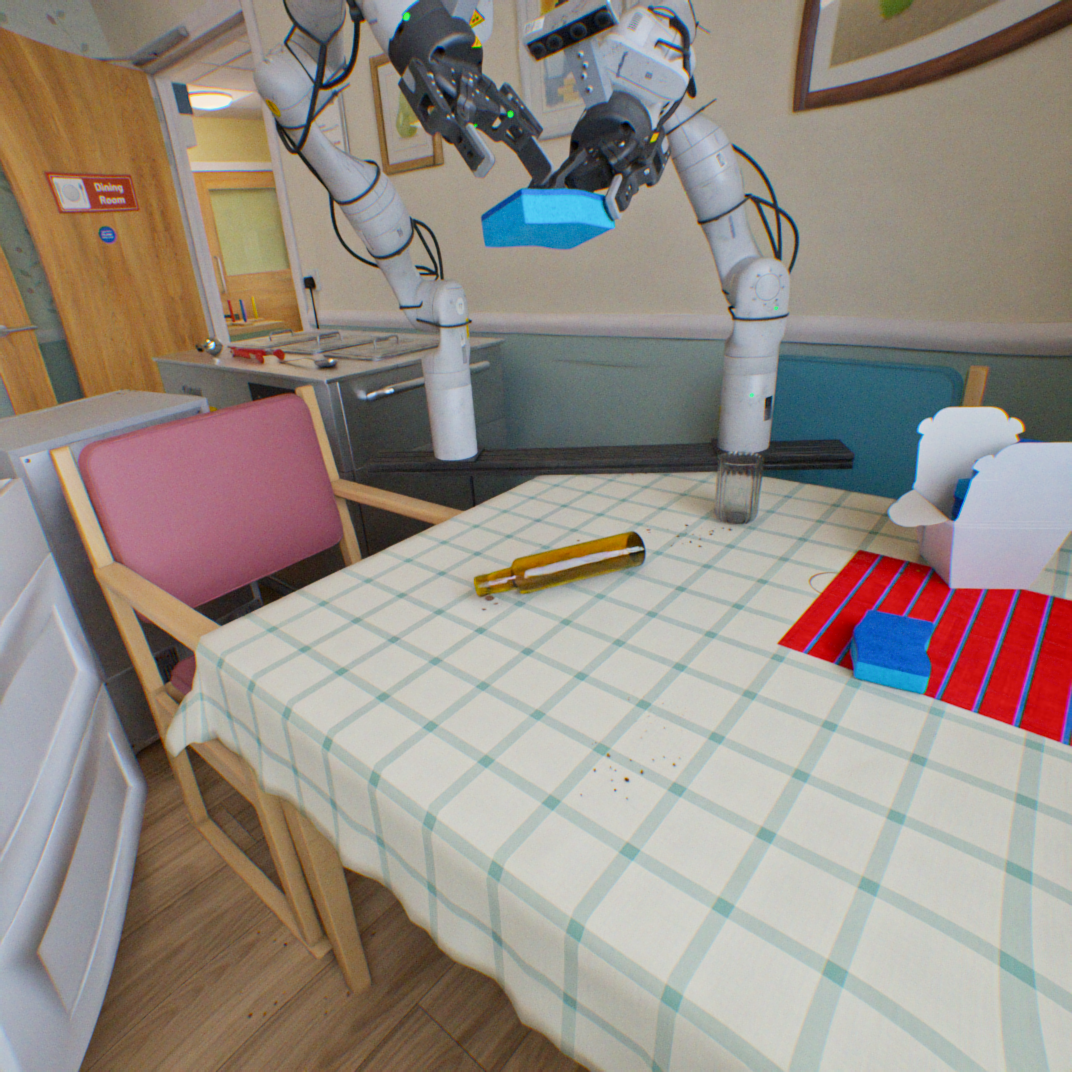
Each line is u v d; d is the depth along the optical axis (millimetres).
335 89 865
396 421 1733
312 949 1167
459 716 631
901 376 1217
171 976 1150
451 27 530
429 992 1099
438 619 798
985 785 506
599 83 593
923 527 823
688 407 1761
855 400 1278
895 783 517
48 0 2982
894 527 939
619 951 418
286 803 904
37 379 2928
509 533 1020
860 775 528
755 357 1109
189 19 2590
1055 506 695
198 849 1408
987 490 698
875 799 505
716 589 816
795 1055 352
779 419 1392
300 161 2474
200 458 1253
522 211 508
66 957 911
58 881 910
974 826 473
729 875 456
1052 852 454
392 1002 1086
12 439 1420
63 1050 883
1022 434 1283
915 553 864
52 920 890
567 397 2023
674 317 1686
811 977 387
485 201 1966
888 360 1402
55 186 2814
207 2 2476
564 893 454
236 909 1268
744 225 1079
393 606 836
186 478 1235
